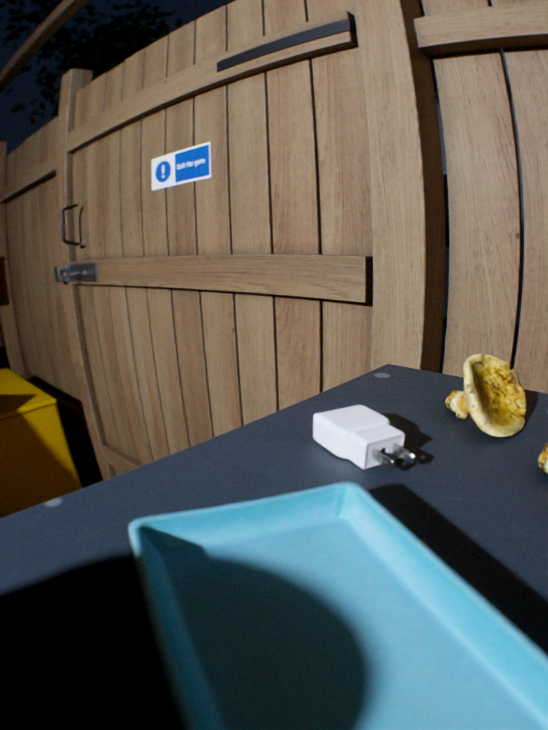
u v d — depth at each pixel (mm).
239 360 891
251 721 76
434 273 589
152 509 190
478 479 204
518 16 344
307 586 133
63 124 1092
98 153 1031
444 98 512
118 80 892
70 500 193
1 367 2407
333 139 600
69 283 1279
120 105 876
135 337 1131
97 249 1148
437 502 188
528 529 157
